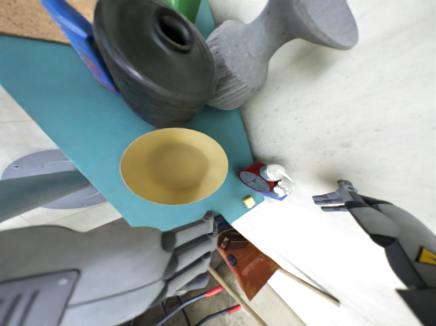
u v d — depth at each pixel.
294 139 0.283
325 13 0.128
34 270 0.054
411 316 0.274
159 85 0.099
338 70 0.180
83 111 0.180
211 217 0.144
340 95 0.191
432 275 0.090
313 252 0.432
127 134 0.212
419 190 0.176
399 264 0.104
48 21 0.151
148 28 0.084
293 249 0.527
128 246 0.072
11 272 0.051
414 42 0.129
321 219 0.335
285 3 0.097
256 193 0.434
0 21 0.134
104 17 0.077
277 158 0.350
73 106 0.174
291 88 0.238
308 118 0.240
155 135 0.187
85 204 0.753
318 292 0.485
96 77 0.168
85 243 0.068
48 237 0.064
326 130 0.227
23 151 0.632
